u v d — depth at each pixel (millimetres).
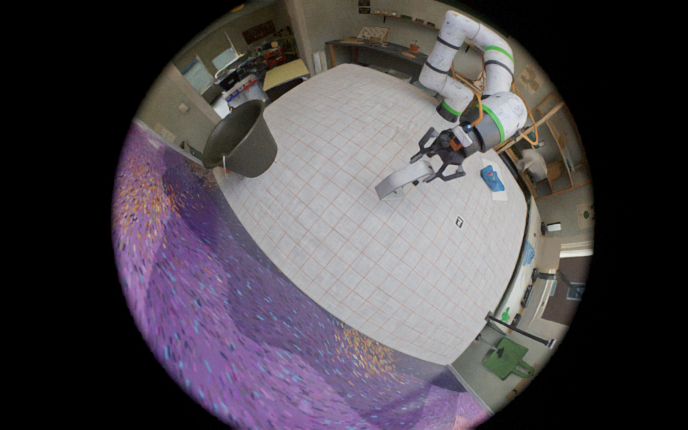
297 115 564
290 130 549
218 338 91
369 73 633
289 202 498
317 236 480
